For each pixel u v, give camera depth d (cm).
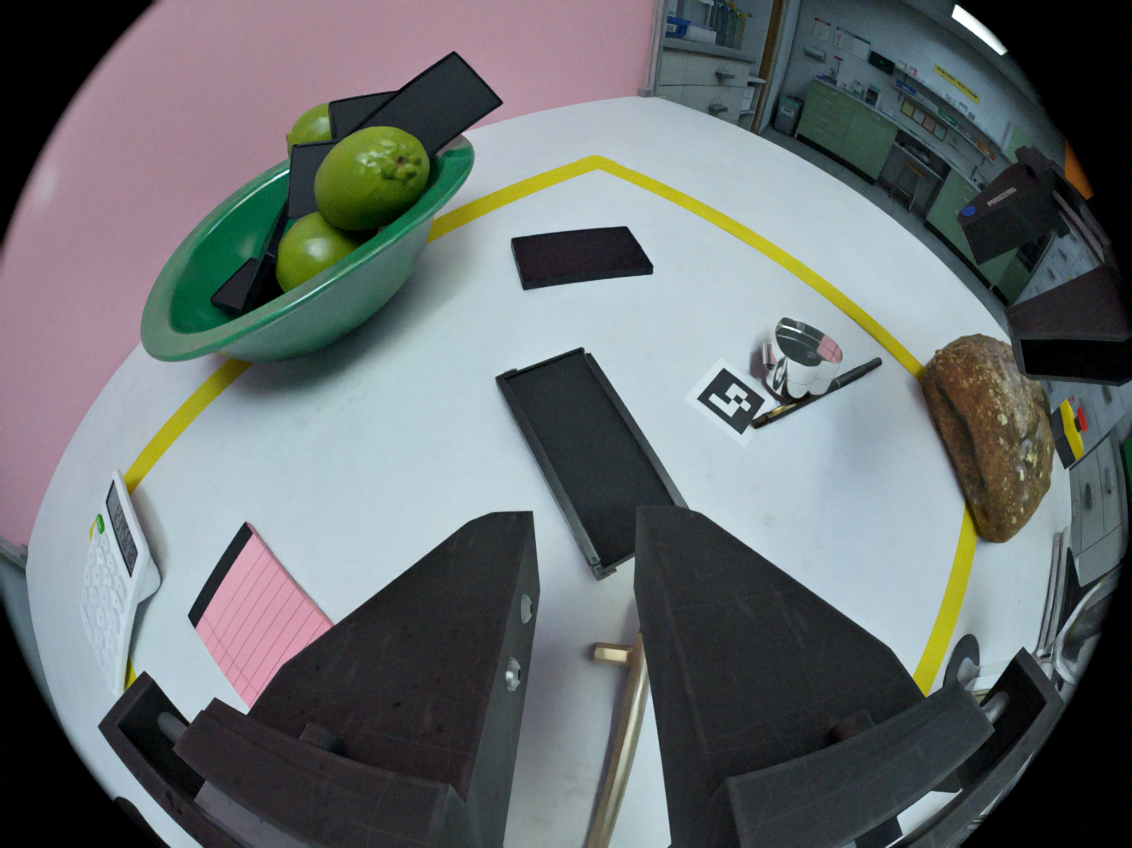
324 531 15.9
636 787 10.7
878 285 27.0
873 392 20.5
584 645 14.0
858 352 22.2
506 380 18.8
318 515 16.2
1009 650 9.3
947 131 151.1
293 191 17.0
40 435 11.3
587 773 11.1
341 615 14.0
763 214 30.6
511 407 18.0
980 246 8.7
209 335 11.8
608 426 18.0
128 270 17.7
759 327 22.7
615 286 23.9
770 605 5.3
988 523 13.7
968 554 14.4
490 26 28.2
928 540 15.3
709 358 21.2
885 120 188.9
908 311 25.7
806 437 18.8
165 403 19.2
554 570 15.6
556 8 30.0
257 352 15.8
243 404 19.2
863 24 128.4
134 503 15.1
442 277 24.2
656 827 9.4
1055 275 66.5
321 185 13.9
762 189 33.9
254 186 20.5
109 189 10.4
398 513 16.5
